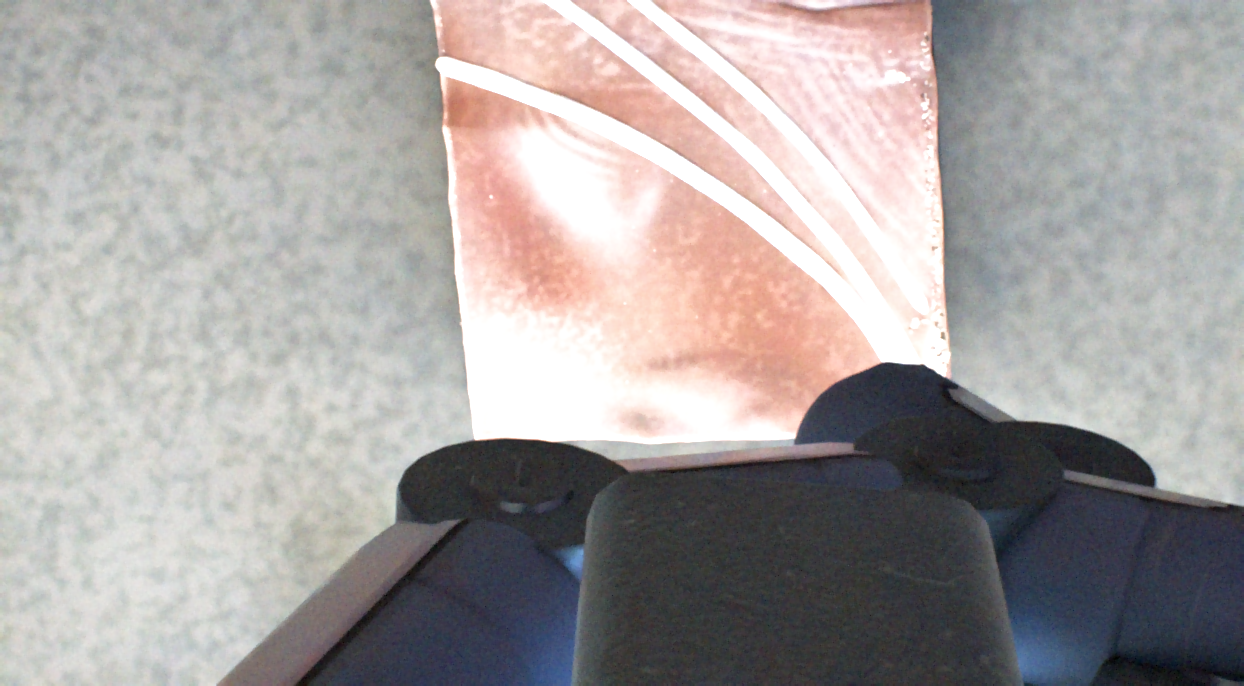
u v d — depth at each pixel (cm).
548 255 25.9
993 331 28.0
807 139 25.5
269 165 28.2
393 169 28.1
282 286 28.4
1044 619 14.9
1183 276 27.8
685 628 7.7
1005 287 27.9
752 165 25.6
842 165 25.5
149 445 28.9
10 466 29.1
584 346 26.0
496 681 12.9
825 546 8.3
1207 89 27.3
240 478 28.9
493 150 25.6
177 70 28.0
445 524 14.1
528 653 13.3
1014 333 28.0
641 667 7.4
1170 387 28.0
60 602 29.4
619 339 26.0
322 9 27.8
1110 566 14.8
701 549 8.2
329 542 29.0
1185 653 14.7
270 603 29.2
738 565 8.1
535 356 26.1
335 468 28.8
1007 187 27.7
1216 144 27.4
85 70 28.1
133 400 28.8
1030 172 27.6
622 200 25.7
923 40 25.3
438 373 28.5
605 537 8.3
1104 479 15.6
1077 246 27.8
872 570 8.1
